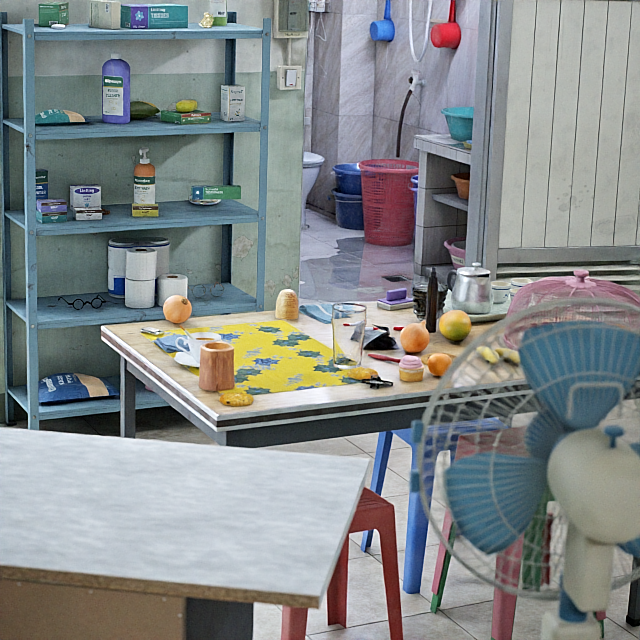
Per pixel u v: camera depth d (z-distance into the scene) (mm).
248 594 2284
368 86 9381
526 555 4346
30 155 5083
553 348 2100
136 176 5454
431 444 4276
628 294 3990
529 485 2144
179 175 5701
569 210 6360
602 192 6375
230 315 4254
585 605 2048
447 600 4301
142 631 2326
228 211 5533
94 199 5457
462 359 2072
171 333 4051
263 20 5325
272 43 5735
